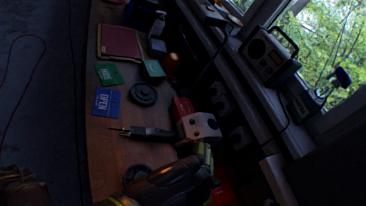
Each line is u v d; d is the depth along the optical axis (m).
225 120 0.893
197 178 0.192
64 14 2.301
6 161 1.024
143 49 1.059
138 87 0.824
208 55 1.001
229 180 0.772
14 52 1.546
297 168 0.524
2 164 0.996
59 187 1.142
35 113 1.352
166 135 0.715
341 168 0.410
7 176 0.238
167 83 0.972
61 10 2.323
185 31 1.208
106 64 0.839
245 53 0.796
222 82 0.911
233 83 0.776
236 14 0.992
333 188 0.422
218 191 0.708
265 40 0.705
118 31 1.017
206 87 1.021
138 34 1.136
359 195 0.359
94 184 0.513
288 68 0.637
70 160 1.301
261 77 0.737
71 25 2.232
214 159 0.806
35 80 1.519
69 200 1.126
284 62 0.644
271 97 0.698
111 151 0.607
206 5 0.482
